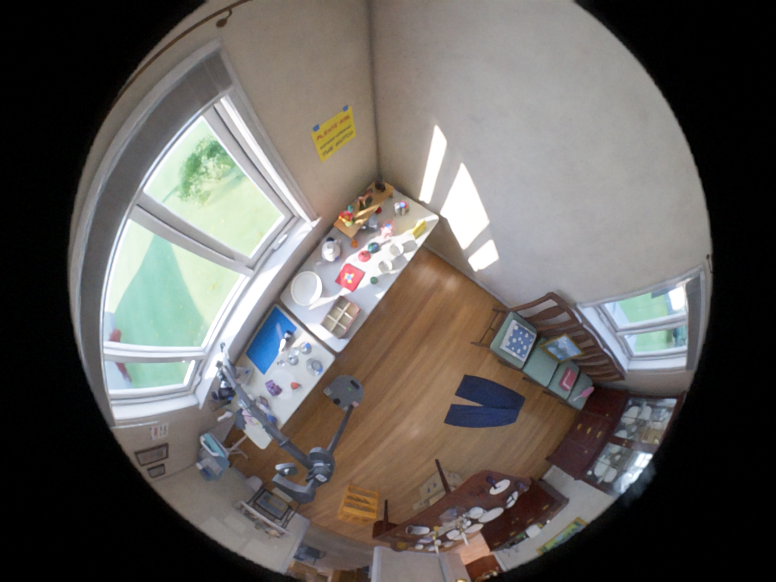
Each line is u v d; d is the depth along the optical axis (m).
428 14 0.288
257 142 0.536
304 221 1.198
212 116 0.359
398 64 0.596
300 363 1.183
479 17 0.220
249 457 1.403
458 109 0.679
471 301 2.030
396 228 1.437
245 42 0.185
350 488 1.299
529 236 1.031
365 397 1.769
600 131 0.292
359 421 1.690
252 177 0.724
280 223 1.103
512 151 0.688
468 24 0.272
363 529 1.061
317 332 1.243
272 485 1.274
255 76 0.328
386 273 1.350
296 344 1.217
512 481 0.818
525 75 0.350
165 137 0.188
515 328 1.440
